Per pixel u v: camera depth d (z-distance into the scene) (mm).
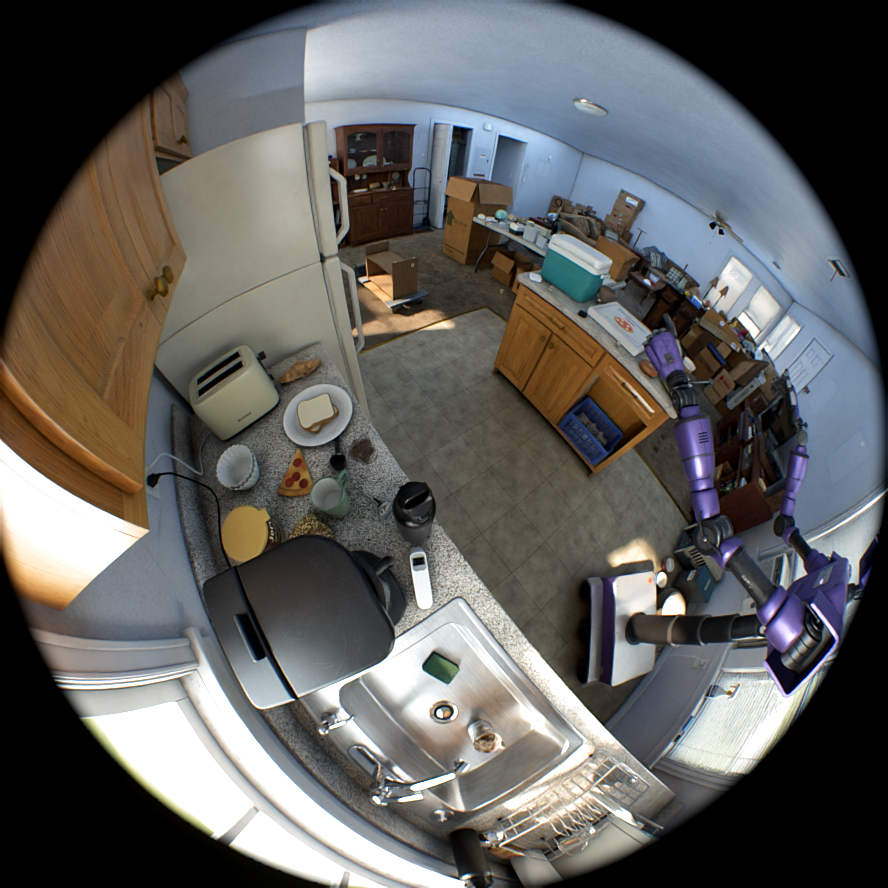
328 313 887
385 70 695
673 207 2879
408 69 707
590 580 1275
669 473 1850
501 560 1450
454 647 637
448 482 1663
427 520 427
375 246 2259
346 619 256
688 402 620
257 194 401
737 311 2922
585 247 1115
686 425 605
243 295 613
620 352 1094
